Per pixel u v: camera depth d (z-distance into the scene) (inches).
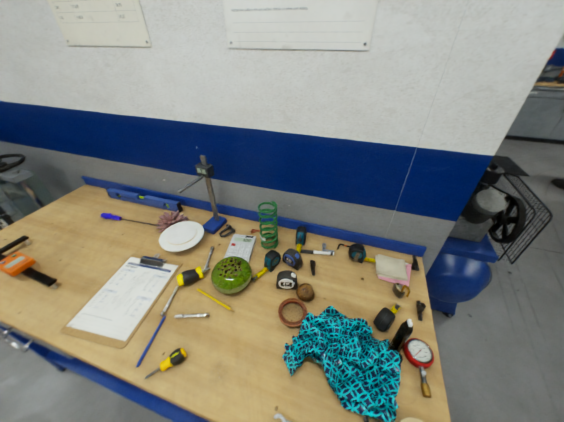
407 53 24.13
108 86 38.16
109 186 52.85
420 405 22.73
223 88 32.32
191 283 33.73
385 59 24.98
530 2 19.76
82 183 56.60
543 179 123.89
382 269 34.75
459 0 20.96
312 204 38.72
